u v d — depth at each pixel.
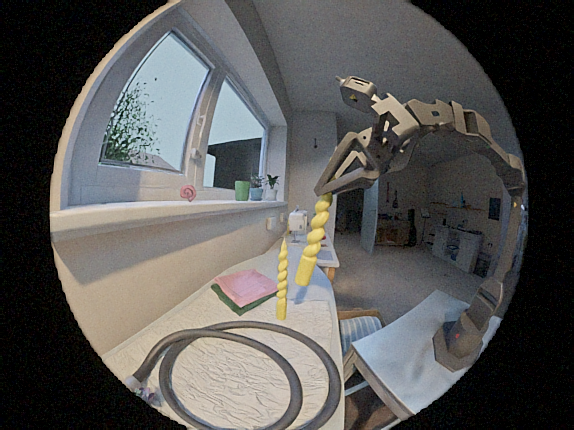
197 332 0.158
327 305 0.312
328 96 1.441
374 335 0.236
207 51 0.392
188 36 0.212
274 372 0.128
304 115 1.849
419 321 0.222
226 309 0.272
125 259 0.155
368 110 0.157
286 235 1.599
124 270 0.147
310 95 1.466
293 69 1.025
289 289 0.391
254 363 0.142
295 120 1.877
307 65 0.953
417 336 0.173
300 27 0.486
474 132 0.055
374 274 2.020
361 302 1.368
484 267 0.703
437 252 2.221
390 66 0.676
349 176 0.136
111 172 0.199
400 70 0.664
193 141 0.566
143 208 0.186
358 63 0.793
